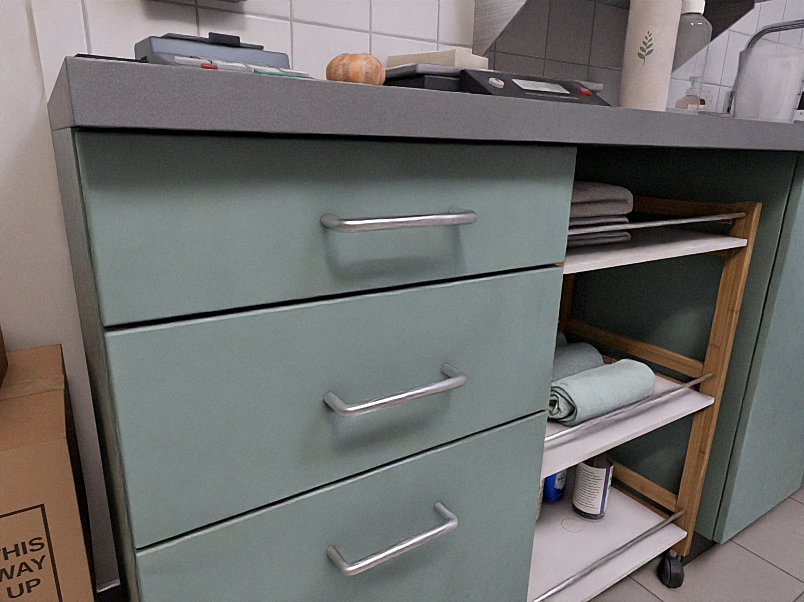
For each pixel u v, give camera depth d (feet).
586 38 4.125
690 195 3.390
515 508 2.180
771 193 3.010
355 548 1.751
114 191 1.123
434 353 1.728
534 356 2.006
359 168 1.419
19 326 2.596
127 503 1.323
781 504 4.501
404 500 1.820
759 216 3.077
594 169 3.953
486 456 1.998
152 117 1.044
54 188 2.535
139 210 1.158
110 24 2.472
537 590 3.049
